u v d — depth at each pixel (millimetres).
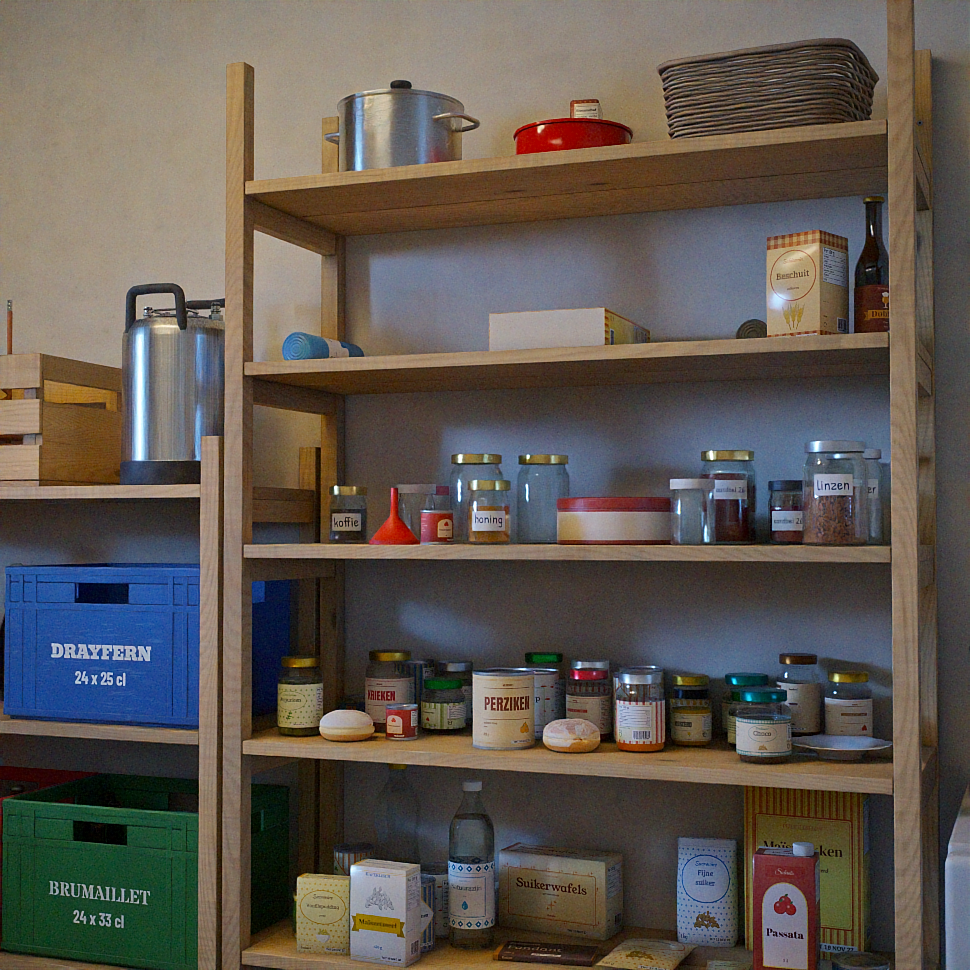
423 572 2697
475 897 2373
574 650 2588
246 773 2405
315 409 2655
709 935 2406
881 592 2402
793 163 2216
